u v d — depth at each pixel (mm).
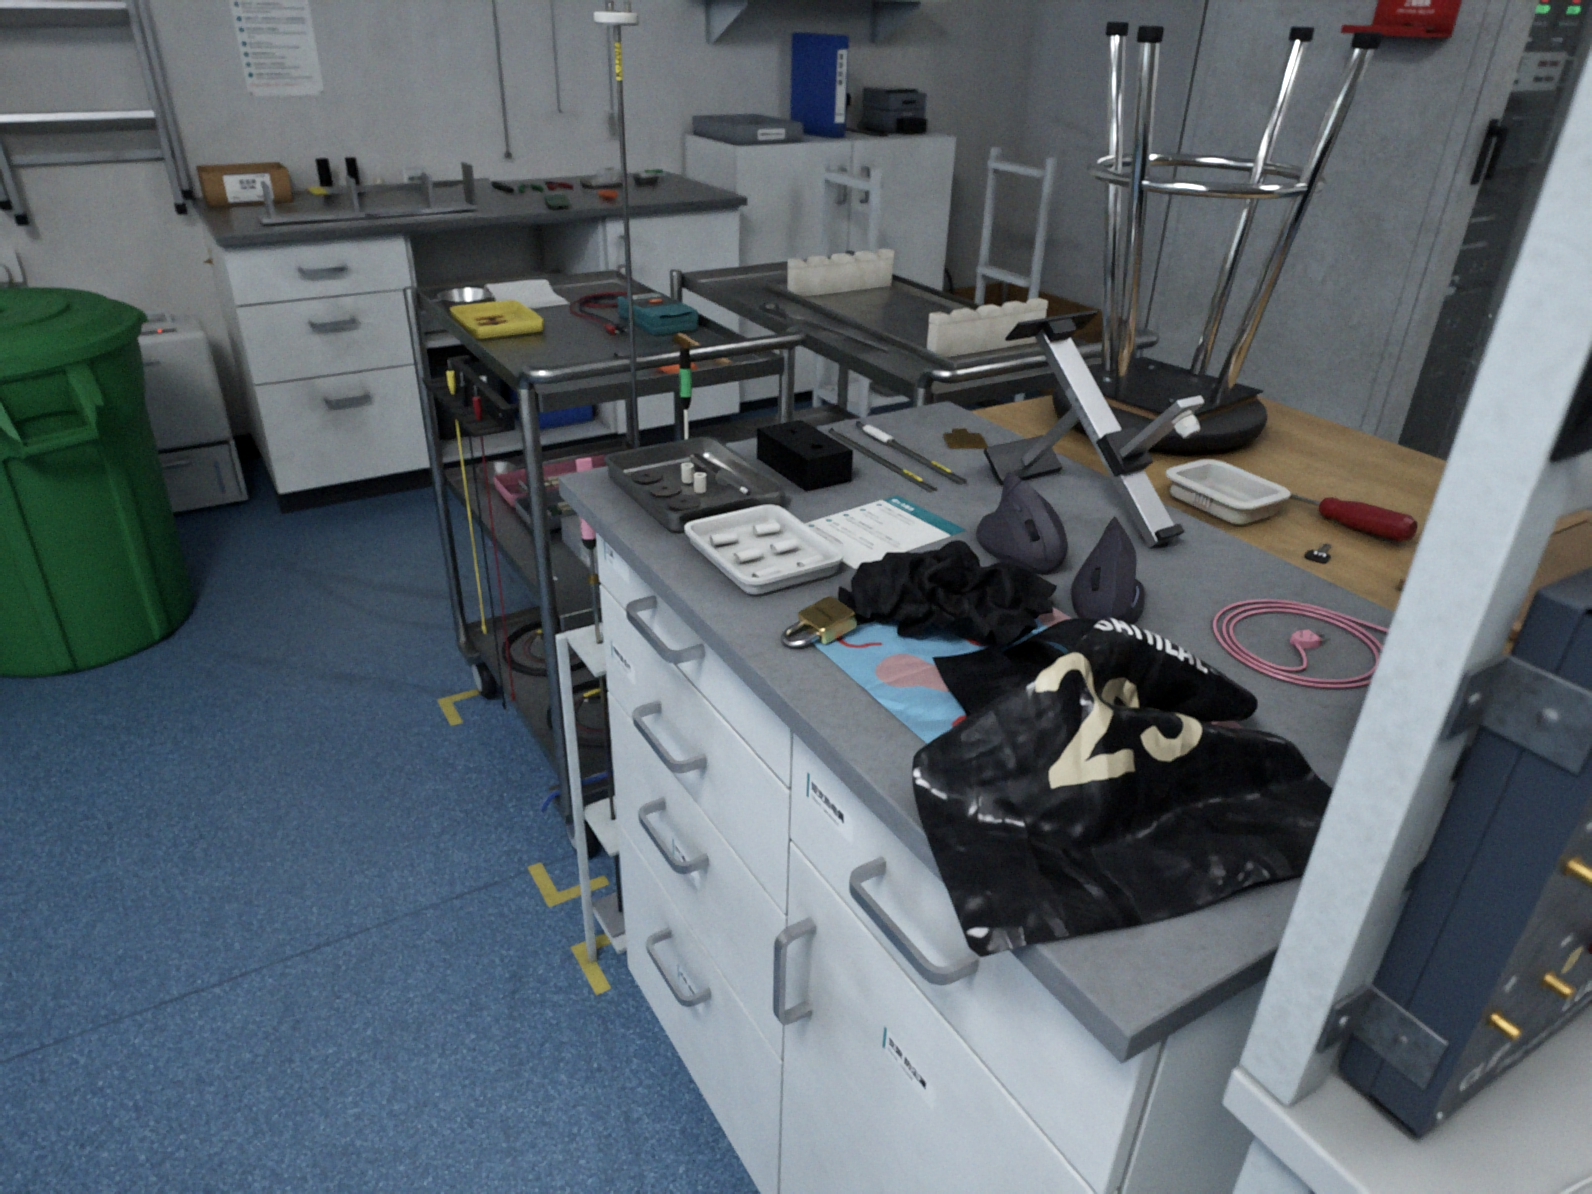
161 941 1728
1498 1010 471
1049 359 1121
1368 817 448
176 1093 1493
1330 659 891
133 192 3013
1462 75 2419
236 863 1885
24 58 2772
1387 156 2601
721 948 1201
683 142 3764
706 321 1818
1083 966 602
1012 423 1458
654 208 3191
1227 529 1178
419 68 3245
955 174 4411
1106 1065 643
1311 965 492
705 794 1127
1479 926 450
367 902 1812
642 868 1396
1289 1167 528
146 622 2448
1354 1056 522
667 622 1104
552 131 3522
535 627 2310
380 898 1820
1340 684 859
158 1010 1613
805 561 996
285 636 2541
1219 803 720
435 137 3350
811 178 3637
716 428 2391
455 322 1753
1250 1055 539
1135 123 1203
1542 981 491
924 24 4045
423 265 3490
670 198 3274
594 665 1358
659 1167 1415
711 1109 1490
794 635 906
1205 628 931
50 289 2398
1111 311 1466
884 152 3738
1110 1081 644
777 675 852
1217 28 2904
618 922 1627
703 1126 1468
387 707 2301
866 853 845
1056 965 604
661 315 1776
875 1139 961
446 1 3205
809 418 2502
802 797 923
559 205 3065
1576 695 394
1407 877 469
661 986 1452
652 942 1341
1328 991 488
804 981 1016
